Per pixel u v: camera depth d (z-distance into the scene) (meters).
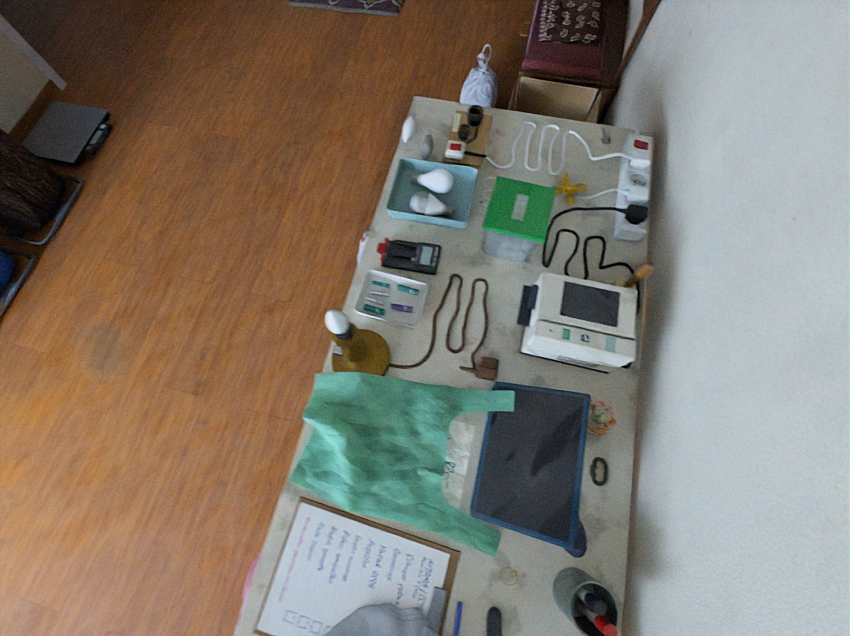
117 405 1.657
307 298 1.784
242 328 1.749
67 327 1.792
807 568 0.416
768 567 0.462
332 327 0.646
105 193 2.045
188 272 1.860
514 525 0.715
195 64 2.342
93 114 2.180
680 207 0.869
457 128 1.081
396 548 0.757
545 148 1.071
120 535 1.485
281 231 1.913
